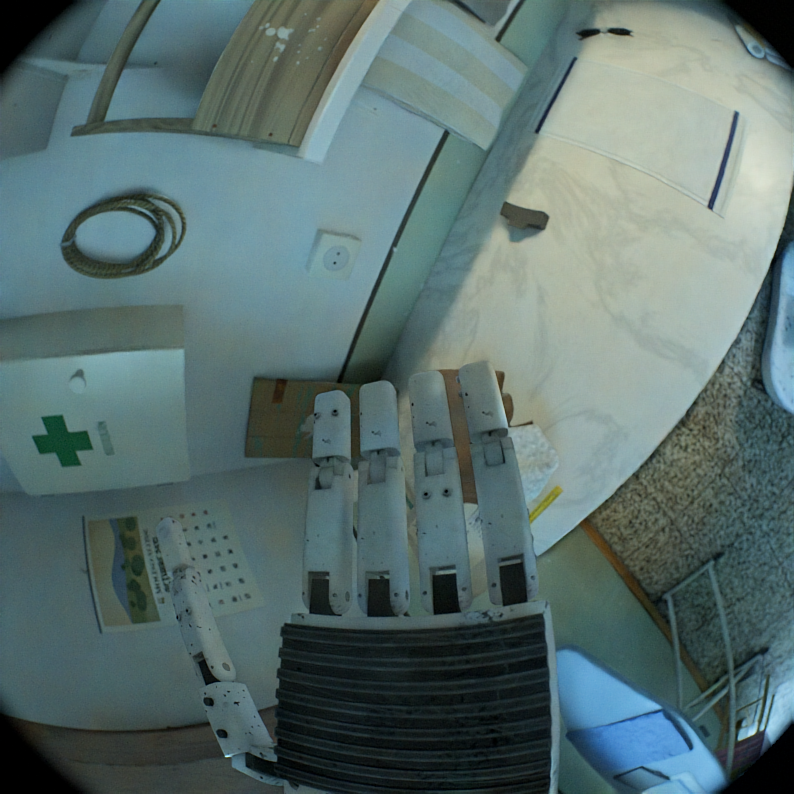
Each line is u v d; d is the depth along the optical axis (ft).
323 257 1.830
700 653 2.159
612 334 1.495
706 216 0.922
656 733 0.741
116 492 1.998
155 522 2.019
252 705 0.230
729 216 0.806
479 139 1.599
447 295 2.381
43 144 0.400
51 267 0.889
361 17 0.449
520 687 0.169
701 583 2.570
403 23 0.836
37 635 0.640
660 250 1.194
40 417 0.939
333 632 0.238
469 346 2.270
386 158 1.653
